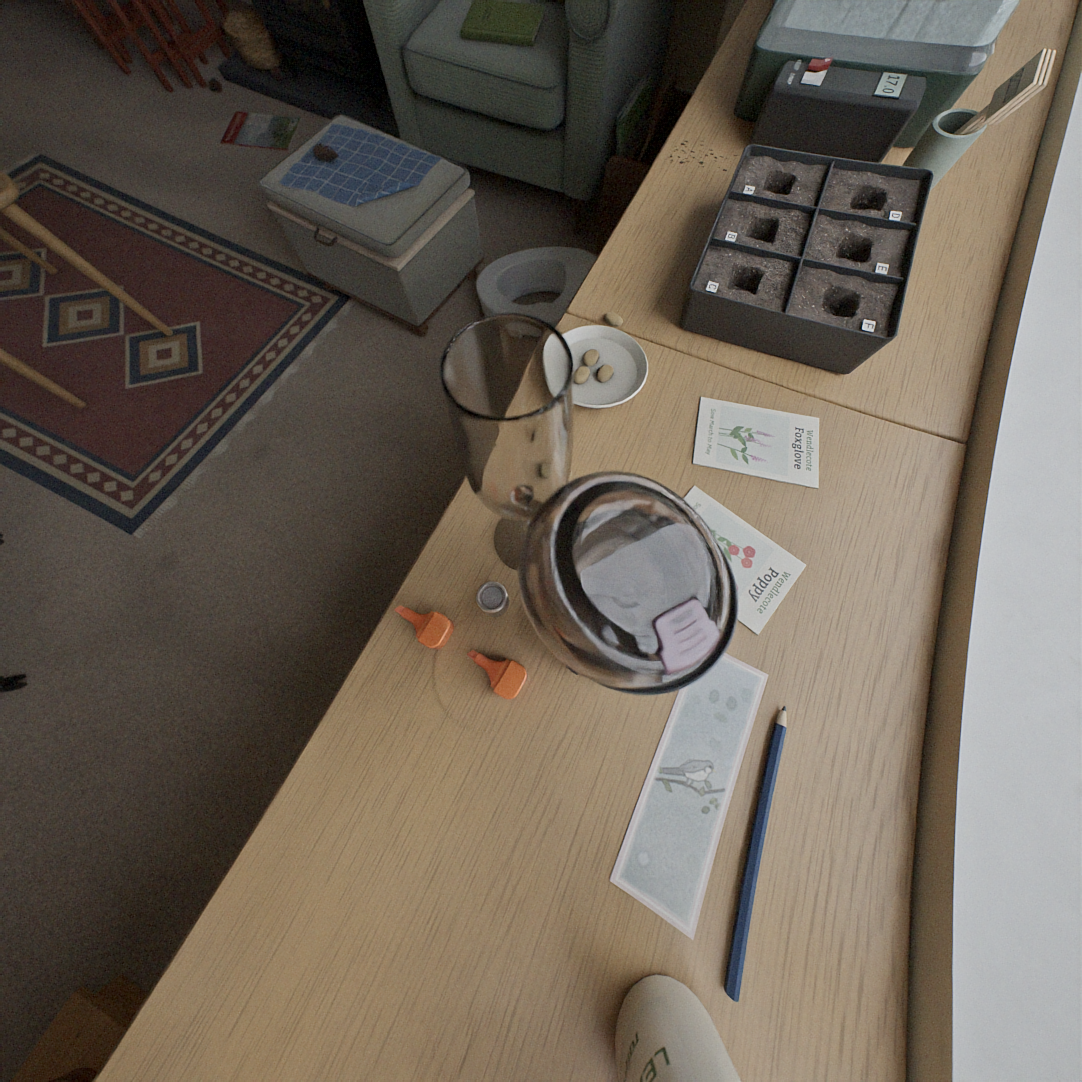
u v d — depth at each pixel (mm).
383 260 1191
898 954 264
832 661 322
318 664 1077
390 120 1849
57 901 930
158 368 1434
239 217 1706
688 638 160
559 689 319
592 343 428
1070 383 381
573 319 452
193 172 1803
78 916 919
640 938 267
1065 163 476
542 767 301
